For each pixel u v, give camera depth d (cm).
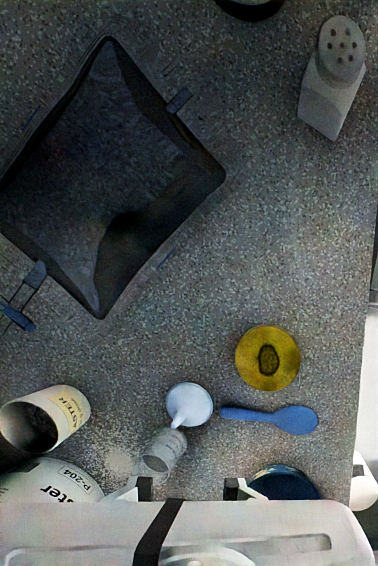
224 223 31.9
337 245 35.4
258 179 30.6
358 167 31.8
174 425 31.7
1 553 11.2
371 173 32.3
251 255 34.0
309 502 20.8
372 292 80.3
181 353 37.5
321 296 37.9
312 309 38.4
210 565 12.9
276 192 31.5
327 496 52.8
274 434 45.5
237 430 44.0
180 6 22.5
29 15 20.5
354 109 29.1
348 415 46.5
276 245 34.1
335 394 44.5
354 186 32.7
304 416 44.8
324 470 50.3
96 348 34.9
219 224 31.9
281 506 19.6
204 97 26.2
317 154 30.5
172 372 38.3
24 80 22.5
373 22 25.6
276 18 24.2
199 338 37.2
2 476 34.2
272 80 26.6
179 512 16.5
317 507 20.5
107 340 34.8
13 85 22.5
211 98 26.4
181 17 22.9
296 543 17.2
